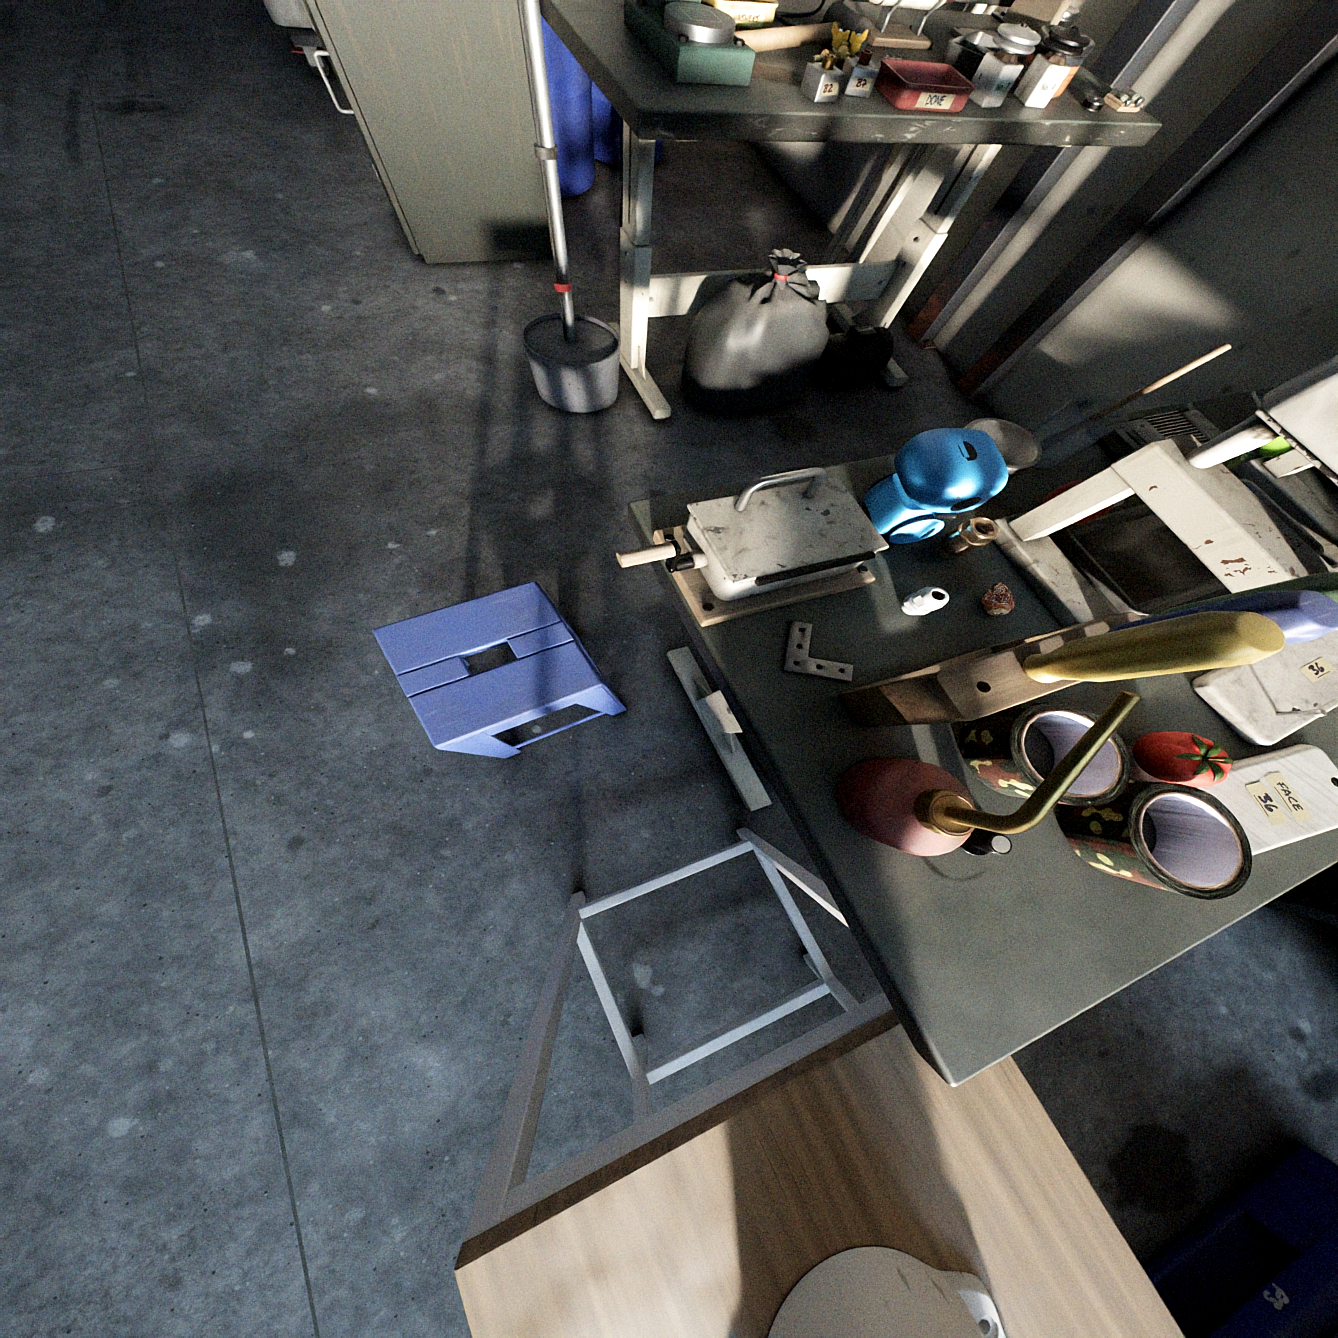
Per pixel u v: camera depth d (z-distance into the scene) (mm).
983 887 329
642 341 1359
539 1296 272
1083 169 1234
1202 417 555
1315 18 837
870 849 328
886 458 478
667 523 410
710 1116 320
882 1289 279
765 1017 805
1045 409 1552
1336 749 415
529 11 696
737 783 1014
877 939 307
